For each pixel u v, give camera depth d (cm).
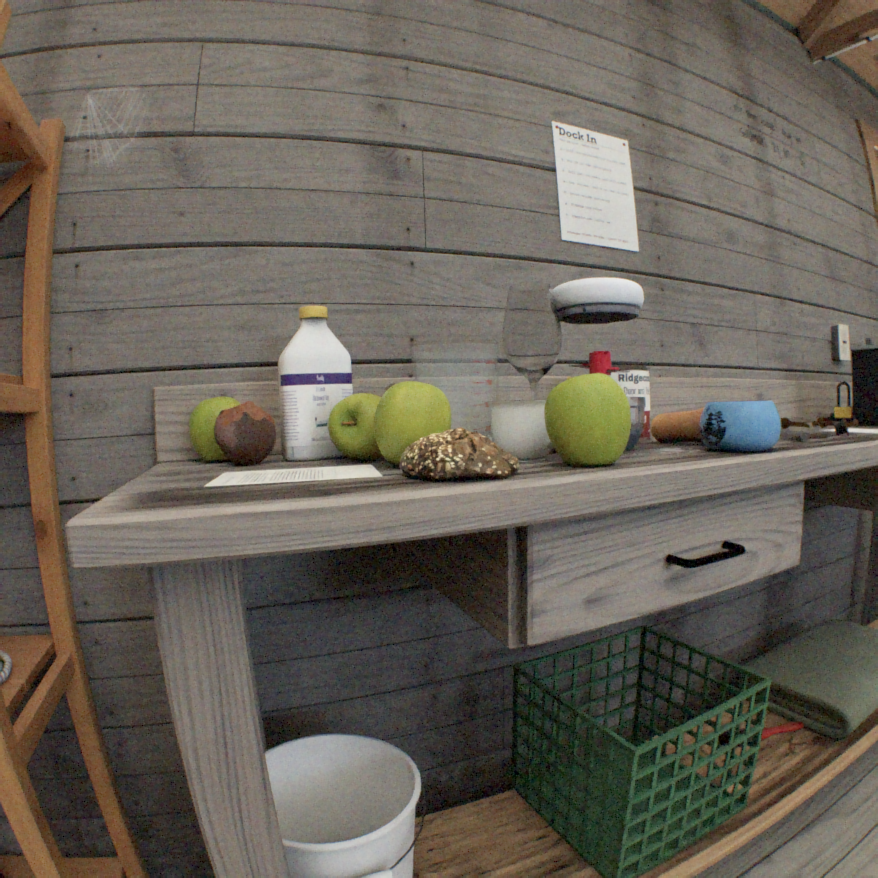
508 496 46.2
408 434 59.7
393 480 51.3
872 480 96.8
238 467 69.9
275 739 94.3
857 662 109.0
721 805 77.4
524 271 107.0
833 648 118.9
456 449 49.3
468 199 101.8
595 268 115.0
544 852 78.9
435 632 104.8
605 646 120.7
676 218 121.6
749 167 132.0
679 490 53.5
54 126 69.2
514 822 87.5
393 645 101.8
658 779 94.1
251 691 43.9
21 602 76.7
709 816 80.5
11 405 61.4
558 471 53.5
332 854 55.6
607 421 52.7
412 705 104.0
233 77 83.7
